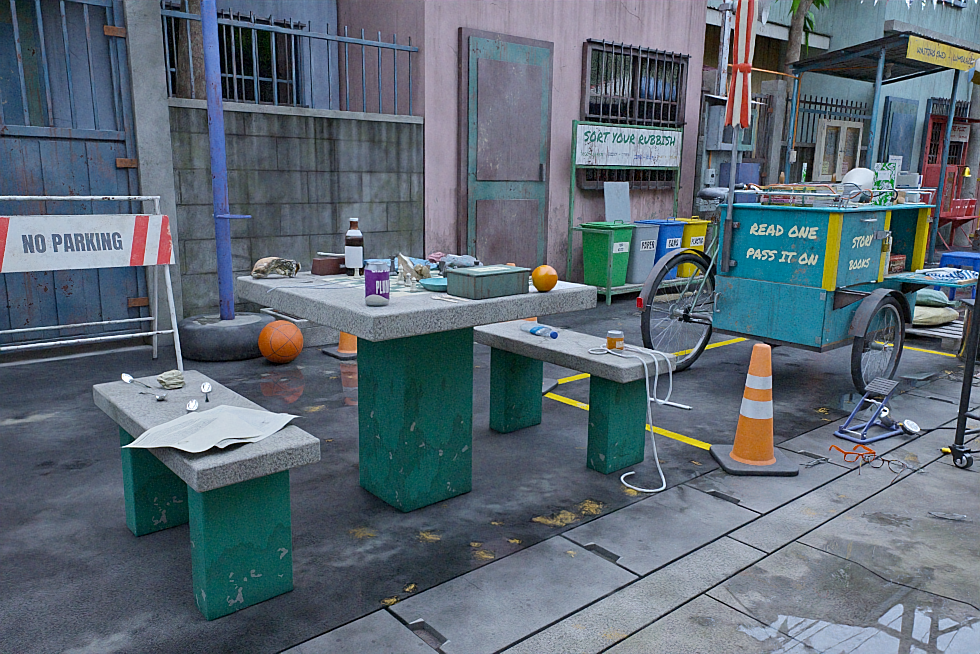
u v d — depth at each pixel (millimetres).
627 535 2325
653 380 4059
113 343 4688
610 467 2788
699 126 7879
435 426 2462
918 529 2414
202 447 1746
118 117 4348
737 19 3594
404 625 1877
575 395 3761
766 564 2173
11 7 3960
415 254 5738
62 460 2848
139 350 4524
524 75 6060
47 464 2807
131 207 4443
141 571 2084
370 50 6032
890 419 3306
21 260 3530
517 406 3218
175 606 1922
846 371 4321
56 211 4214
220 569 1851
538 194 6378
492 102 5894
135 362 4251
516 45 5968
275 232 4989
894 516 2500
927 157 10998
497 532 2328
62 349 4519
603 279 6406
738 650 1783
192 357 4292
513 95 6019
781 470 2803
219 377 3977
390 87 5886
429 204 5748
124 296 4506
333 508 2474
